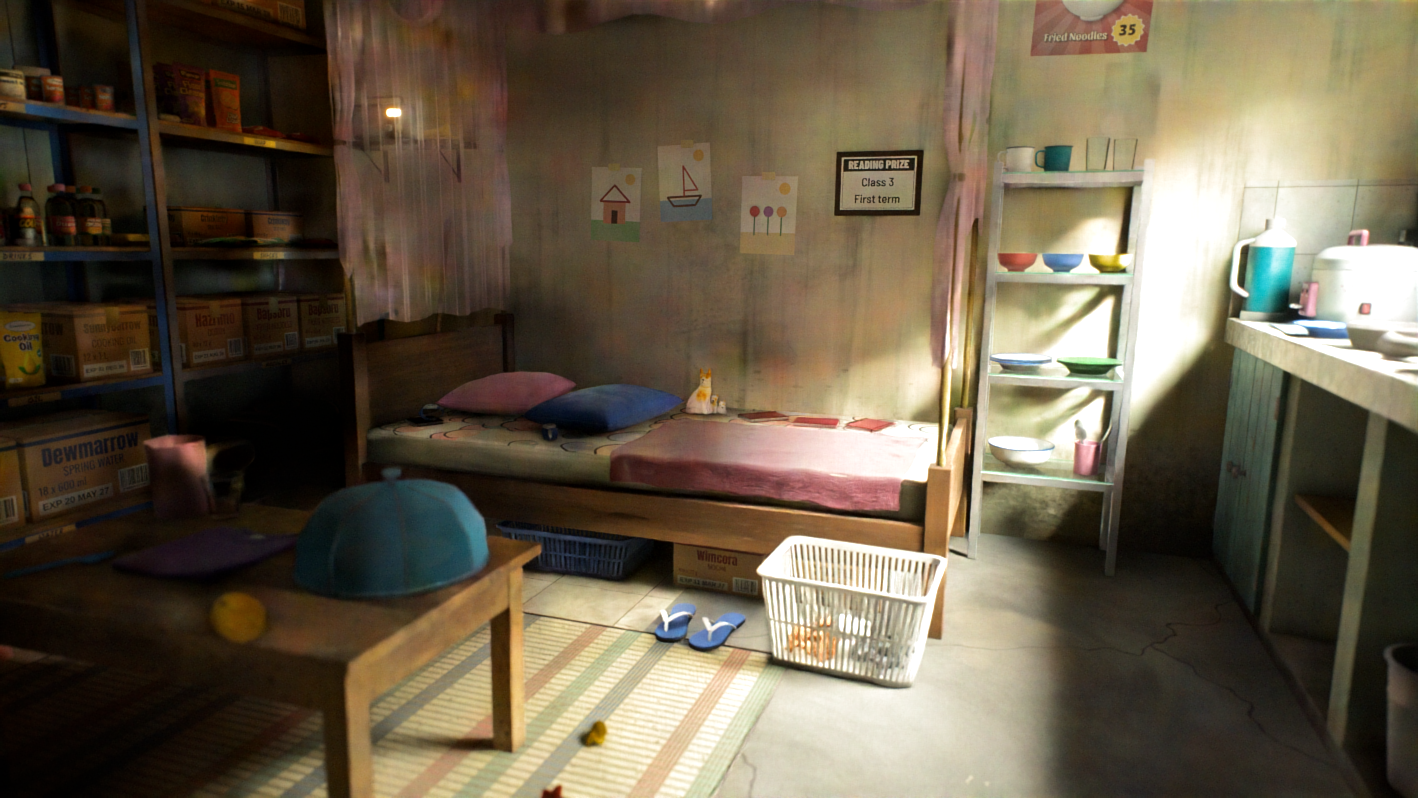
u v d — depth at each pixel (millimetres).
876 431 2964
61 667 2156
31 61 3044
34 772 1735
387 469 1624
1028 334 3068
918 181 3094
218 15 3217
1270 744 1890
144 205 3447
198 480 1928
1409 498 1689
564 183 3551
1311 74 2695
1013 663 2226
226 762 1766
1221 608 2593
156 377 3079
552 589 2652
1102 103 2885
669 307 3487
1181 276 2889
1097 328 2994
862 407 3298
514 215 3647
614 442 2768
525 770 1748
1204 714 2004
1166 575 2845
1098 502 3080
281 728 1886
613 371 3612
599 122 3461
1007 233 3039
